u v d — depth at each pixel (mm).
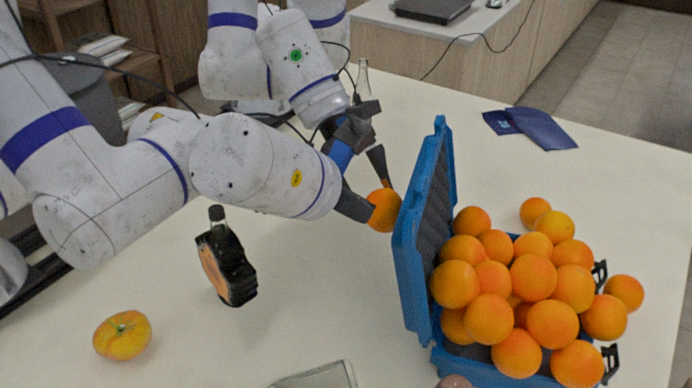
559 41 4168
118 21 3038
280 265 1170
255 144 560
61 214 540
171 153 631
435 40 2434
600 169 1470
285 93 937
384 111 1722
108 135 2312
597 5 5234
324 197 685
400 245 791
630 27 4758
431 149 916
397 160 1498
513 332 834
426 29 2439
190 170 592
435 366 968
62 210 540
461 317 872
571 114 3469
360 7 2675
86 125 592
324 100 908
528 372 815
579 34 4603
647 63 4132
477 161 1497
